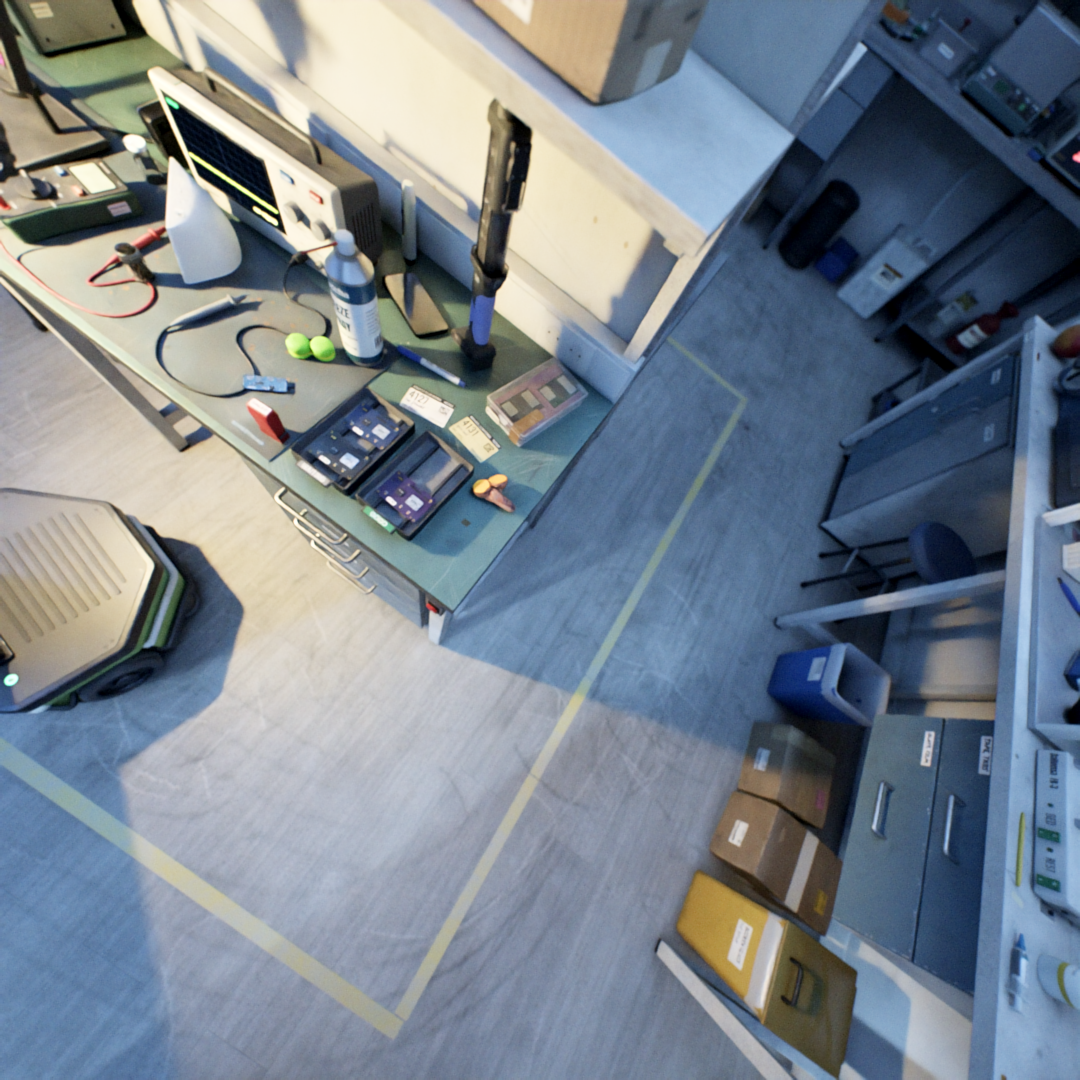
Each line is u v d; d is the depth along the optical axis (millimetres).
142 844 970
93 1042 858
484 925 1108
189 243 583
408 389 681
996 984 630
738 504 1855
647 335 667
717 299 2295
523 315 758
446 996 1041
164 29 728
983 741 858
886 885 844
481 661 1321
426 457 639
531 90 327
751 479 1928
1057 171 1894
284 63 703
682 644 1549
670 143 361
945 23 1750
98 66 706
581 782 1293
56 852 927
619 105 356
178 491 1226
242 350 619
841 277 2773
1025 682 859
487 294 603
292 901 1014
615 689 1419
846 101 1981
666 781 1370
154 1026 888
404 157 710
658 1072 1116
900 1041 1072
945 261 2514
